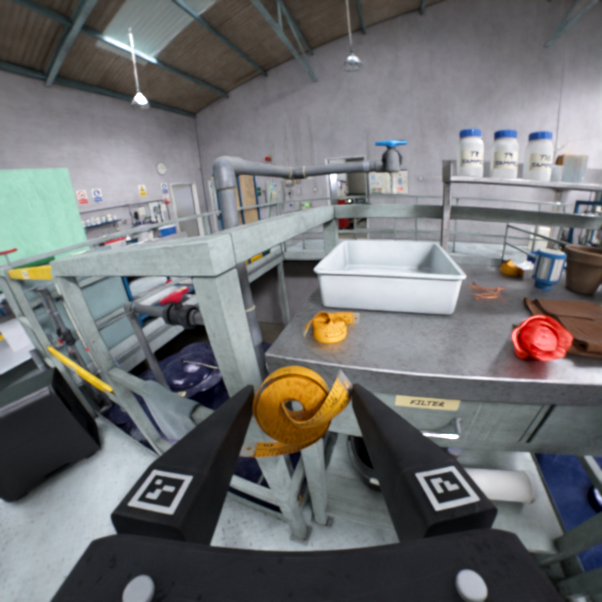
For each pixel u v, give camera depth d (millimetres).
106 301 1729
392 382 273
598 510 775
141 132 4285
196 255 230
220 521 704
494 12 2674
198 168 6237
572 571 367
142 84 3620
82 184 3353
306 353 318
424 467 67
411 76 3763
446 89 3650
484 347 277
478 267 581
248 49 3661
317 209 544
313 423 131
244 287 474
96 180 3594
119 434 1067
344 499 650
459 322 343
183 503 53
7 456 617
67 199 1620
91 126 3248
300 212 466
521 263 2959
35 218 1395
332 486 699
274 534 663
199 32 2877
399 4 2968
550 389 201
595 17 2099
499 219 531
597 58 2357
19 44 1760
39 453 714
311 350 323
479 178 435
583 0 2059
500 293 419
